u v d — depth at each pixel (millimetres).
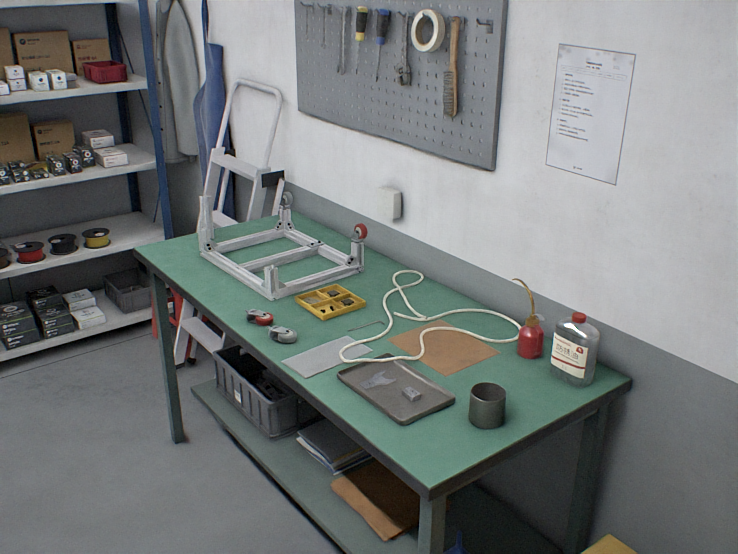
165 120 3509
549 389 1768
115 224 3794
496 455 1545
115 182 3867
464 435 1599
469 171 2107
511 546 2128
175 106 3465
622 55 1621
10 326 3358
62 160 3252
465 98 2018
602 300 1836
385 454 1542
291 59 2719
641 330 1763
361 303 2160
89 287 3972
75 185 3743
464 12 1941
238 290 2272
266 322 2045
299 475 2414
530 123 1882
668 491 1815
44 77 3093
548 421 1648
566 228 1872
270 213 3154
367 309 2158
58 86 3138
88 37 3542
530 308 2046
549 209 1902
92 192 3809
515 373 1835
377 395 1736
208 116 3233
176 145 3574
